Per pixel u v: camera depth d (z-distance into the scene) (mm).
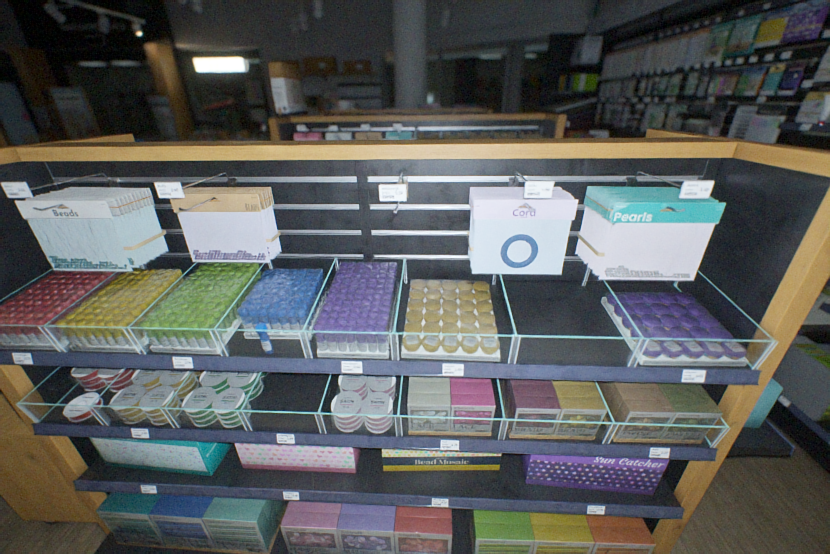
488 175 912
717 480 1479
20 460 1120
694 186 672
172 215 1008
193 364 821
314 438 917
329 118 2488
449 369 788
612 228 783
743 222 801
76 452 1078
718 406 863
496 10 5454
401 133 2452
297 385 1050
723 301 854
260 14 6758
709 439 890
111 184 974
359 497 1024
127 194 898
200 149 888
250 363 812
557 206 791
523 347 826
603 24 4370
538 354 807
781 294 709
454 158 866
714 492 1434
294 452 1056
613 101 4167
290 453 1059
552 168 896
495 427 926
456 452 1051
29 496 1208
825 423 1526
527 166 897
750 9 2383
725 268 849
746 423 979
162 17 6686
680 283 1004
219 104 7301
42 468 1135
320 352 804
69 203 836
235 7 6721
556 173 901
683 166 877
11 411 1139
